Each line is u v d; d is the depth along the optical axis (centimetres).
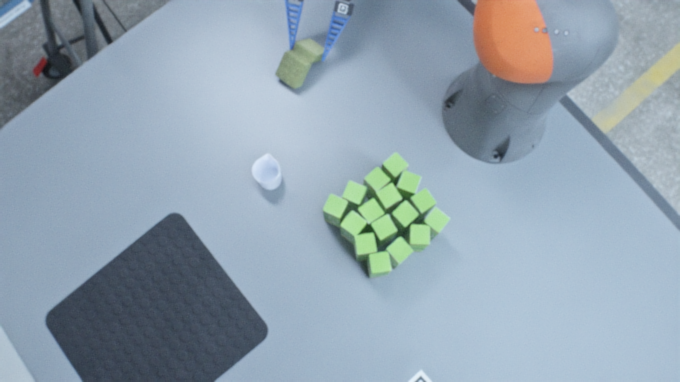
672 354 105.5
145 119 118.6
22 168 116.0
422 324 107.6
